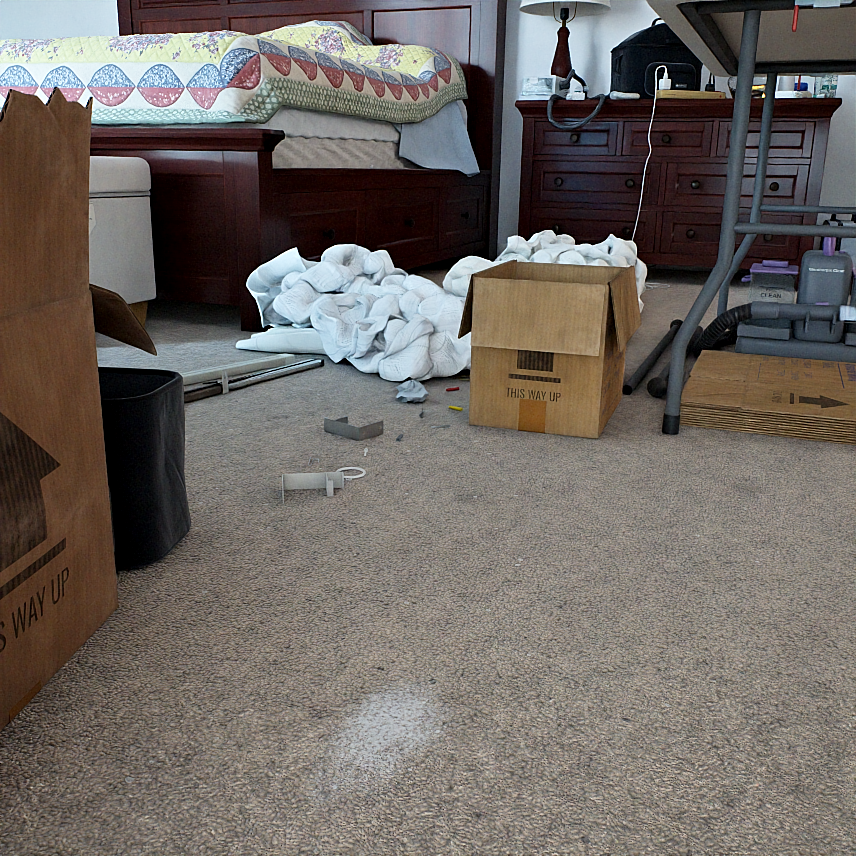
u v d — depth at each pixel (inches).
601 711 30.05
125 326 38.07
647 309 117.39
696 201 139.17
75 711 29.53
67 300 31.13
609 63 160.85
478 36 161.70
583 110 140.95
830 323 81.14
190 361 81.78
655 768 27.23
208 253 96.99
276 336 84.48
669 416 61.32
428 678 31.80
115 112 99.59
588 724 29.33
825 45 76.00
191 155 94.31
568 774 26.89
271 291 90.97
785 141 132.90
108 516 34.81
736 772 27.12
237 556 41.39
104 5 194.43
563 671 32.40
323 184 105.94
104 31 196.07
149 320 102.52
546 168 146.08
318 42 153.04
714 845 24.16
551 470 53.99
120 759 27.20
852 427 59.84
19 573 28.20
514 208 173.70
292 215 100.49
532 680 31.80
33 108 27.20
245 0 176.40
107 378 43.21
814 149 131.32
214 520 45.51
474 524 45.61
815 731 29.18
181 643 33.82
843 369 74.82
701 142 136.84
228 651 33.32
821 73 87.54
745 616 36.66
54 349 30.25
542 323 58.92
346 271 86.17
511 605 37.22
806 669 32.82
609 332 59.85
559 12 160.88
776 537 44.67
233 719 29.25
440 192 143.58
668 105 135.84
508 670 32.40
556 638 34.67
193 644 33.76
